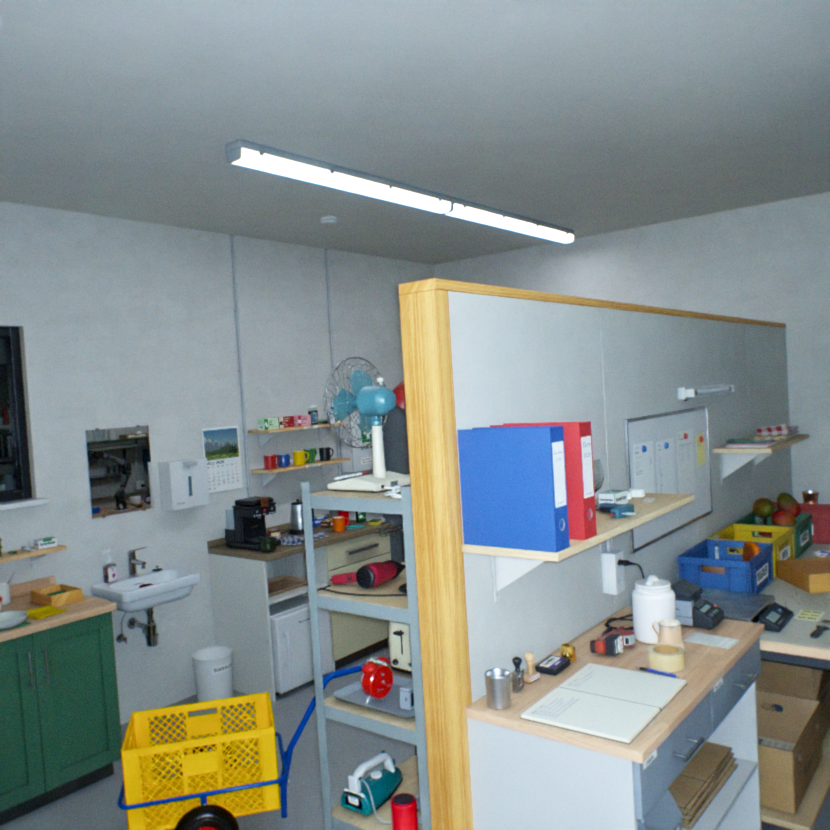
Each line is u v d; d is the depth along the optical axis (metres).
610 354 2.936
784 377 5.086
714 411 3.908
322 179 3.679
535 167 3.987
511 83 2.850
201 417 4.935
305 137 3.310
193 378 4.895
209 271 5.011
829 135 3.717
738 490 4.202
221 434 5.048
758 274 5.232
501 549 2.045
